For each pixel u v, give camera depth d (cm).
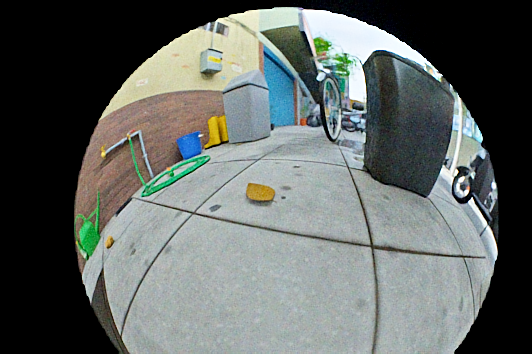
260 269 17.0
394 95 14.7
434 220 22.0
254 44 77.7
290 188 32.9
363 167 48.2
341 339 9.4
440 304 7.1
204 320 10.9
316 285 15.0
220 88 104.0
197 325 10.1
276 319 12.0
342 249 18.8
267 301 13.7
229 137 110.1
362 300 12.6
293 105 472.0
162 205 33.1
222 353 8.0
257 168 46.0
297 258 18.2
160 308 10.1
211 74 73.4
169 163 90.0
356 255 17.8
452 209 26.3
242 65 105.2
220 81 95.1
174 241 20.6
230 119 95.3
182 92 58.6
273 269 17.0
